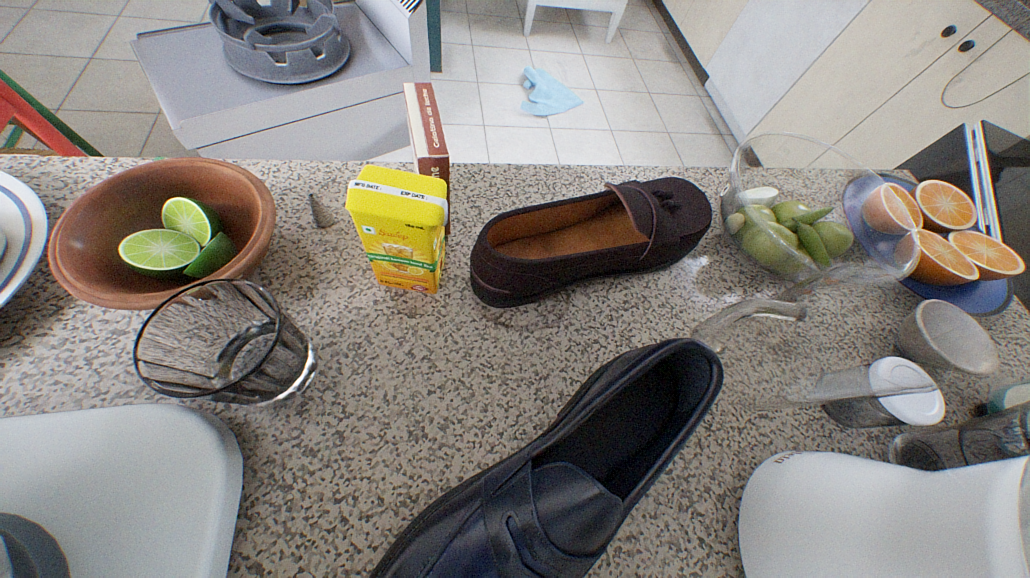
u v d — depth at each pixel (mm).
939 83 1130
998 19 1005
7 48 1495
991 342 324
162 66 1128
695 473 271
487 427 263
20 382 231
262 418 243
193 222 267
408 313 294
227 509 199
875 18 1282
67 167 307
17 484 183
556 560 168
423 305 299
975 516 147
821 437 300
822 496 212
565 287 318
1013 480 149
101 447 196
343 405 255
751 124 1803
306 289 290
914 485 184
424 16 1188
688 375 255
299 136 1257
